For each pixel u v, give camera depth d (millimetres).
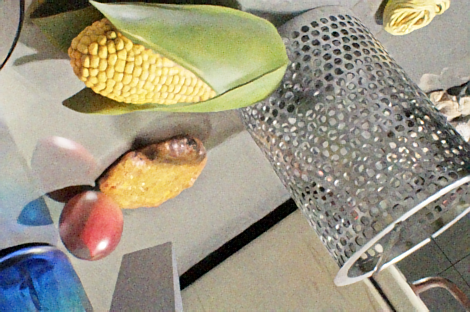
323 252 664
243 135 506
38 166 391
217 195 581
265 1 374
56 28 292
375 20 465
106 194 442
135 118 404
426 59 577
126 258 168
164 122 426
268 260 683
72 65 285
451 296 1586
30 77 321
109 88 287
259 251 690
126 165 431
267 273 679
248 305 676
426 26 519
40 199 424
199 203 574
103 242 414
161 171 458
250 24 333
